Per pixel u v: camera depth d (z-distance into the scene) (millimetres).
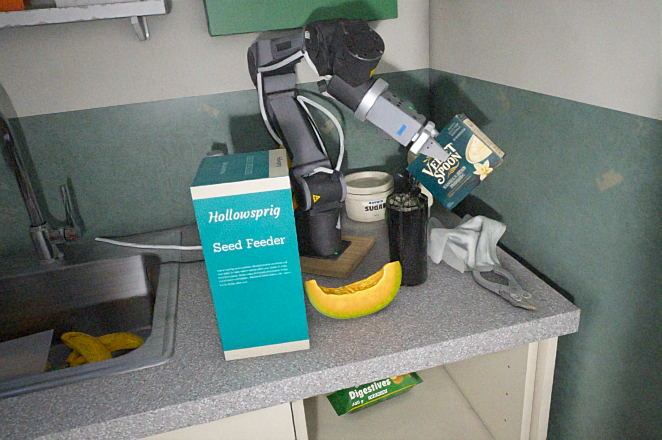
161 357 717
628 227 667
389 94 728
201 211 615
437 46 1118
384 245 992
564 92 743
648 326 663
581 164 734
